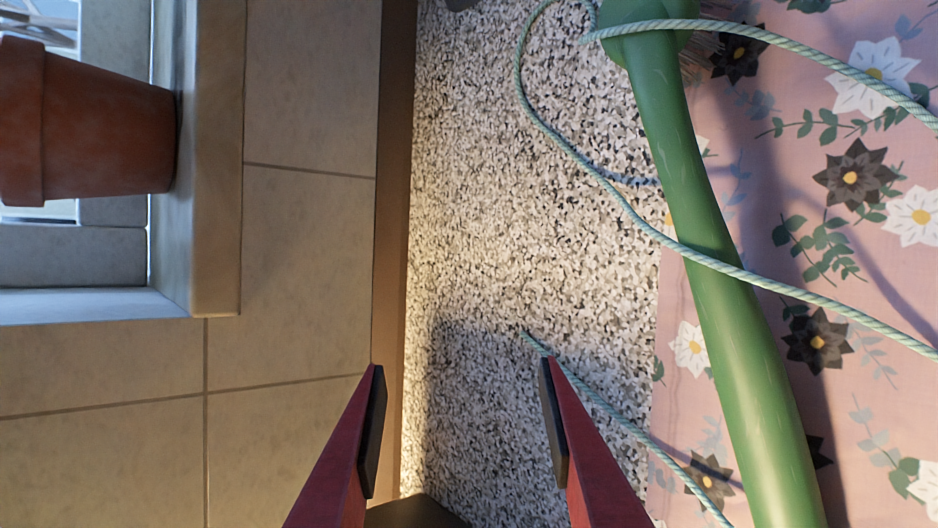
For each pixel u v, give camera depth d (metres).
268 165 0.350
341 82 0.377
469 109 0.345
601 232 0.262
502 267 0.321
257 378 0.357
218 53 0.320
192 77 0.317
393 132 0.398
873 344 0.172
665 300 0.232
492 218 0.328
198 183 0.319
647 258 0.241
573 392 0.124
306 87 0.361
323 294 0.381
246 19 0.335
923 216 0.161
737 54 0.206
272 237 0.356
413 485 0.404
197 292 0.324
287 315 0.366
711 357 0.192
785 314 0.194
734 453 0.194
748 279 0.173
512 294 0.314
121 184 0.354
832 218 0.182
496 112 0.324
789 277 0.193
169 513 0.328
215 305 0.331
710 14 0.215
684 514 0.226
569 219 0.278
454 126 0.359
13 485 0.278
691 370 0.224
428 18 0.383
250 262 0.348
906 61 0.164
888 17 0.168
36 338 0.280
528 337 0.298
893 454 0.168
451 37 0.361
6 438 0.275
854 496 0.176
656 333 0.236
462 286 0.353
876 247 0.171
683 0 0.188
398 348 0.410
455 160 0.358
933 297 0.160
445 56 0.367
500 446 0.323
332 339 0.388
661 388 0.234
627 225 0.250
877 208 0.171
